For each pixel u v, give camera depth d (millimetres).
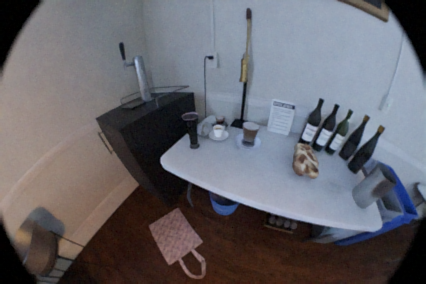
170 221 896
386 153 289
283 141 611
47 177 307
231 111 884
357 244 356
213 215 957
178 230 833
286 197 346
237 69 665
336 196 294
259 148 571
